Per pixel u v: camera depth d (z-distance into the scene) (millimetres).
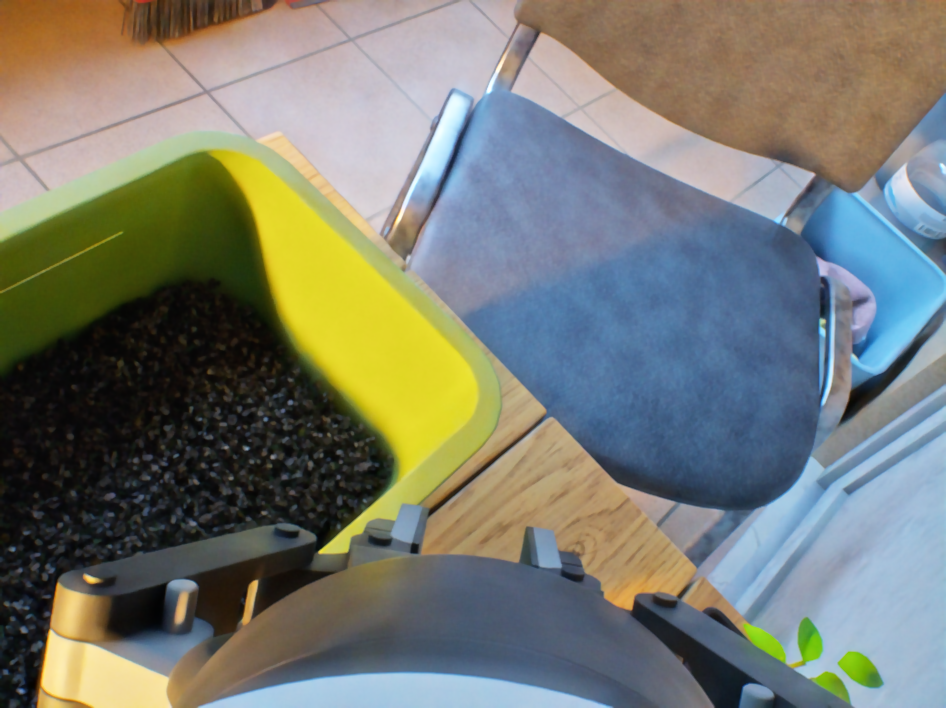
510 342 1047
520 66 1269
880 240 1920
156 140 1615
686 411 1084
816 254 2008
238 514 468
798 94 1227
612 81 1263
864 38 1171
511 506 546
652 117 2151
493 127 1179
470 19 2095
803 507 1707
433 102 1914
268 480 492
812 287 1237
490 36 2090
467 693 68
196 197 486
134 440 469
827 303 1225
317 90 1813
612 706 90
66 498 437
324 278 486
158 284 513
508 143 1175
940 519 1119
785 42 1195
